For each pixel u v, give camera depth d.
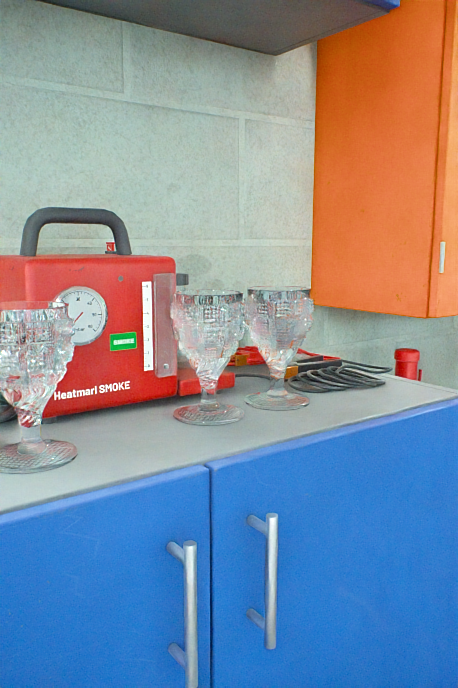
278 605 0.649
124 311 0.717
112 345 0.710
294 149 1.150
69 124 0.892
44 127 0.871
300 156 1.161
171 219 1.015
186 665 0.538
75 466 0.564
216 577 0.591
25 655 0.483
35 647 0.488
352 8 0.866
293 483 0.636
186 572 0.522
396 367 1.168
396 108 1.012
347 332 1.309
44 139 0.874
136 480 0.541
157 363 0.754
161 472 0.559
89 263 0.684
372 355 1.369
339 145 1.123
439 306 0.991
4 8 0.818
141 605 0.543
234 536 0.597
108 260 0.699
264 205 1.126
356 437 0.685
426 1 0.946
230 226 1.088
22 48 0.839
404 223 1.022
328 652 0.710
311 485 0.652
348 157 1.108
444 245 0.966
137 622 0.543
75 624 0.506
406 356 1.146
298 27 0.944
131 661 0.545
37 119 0.864
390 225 1.046
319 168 1.171
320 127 1.158
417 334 1.458
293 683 0.681
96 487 0.522
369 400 0.798
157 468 0.560
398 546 0.763
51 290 0.662
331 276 1.173
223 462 0.583
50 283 0.660
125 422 0.700
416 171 0.992
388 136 1.031
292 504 0.639
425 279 0.999
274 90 1.103
